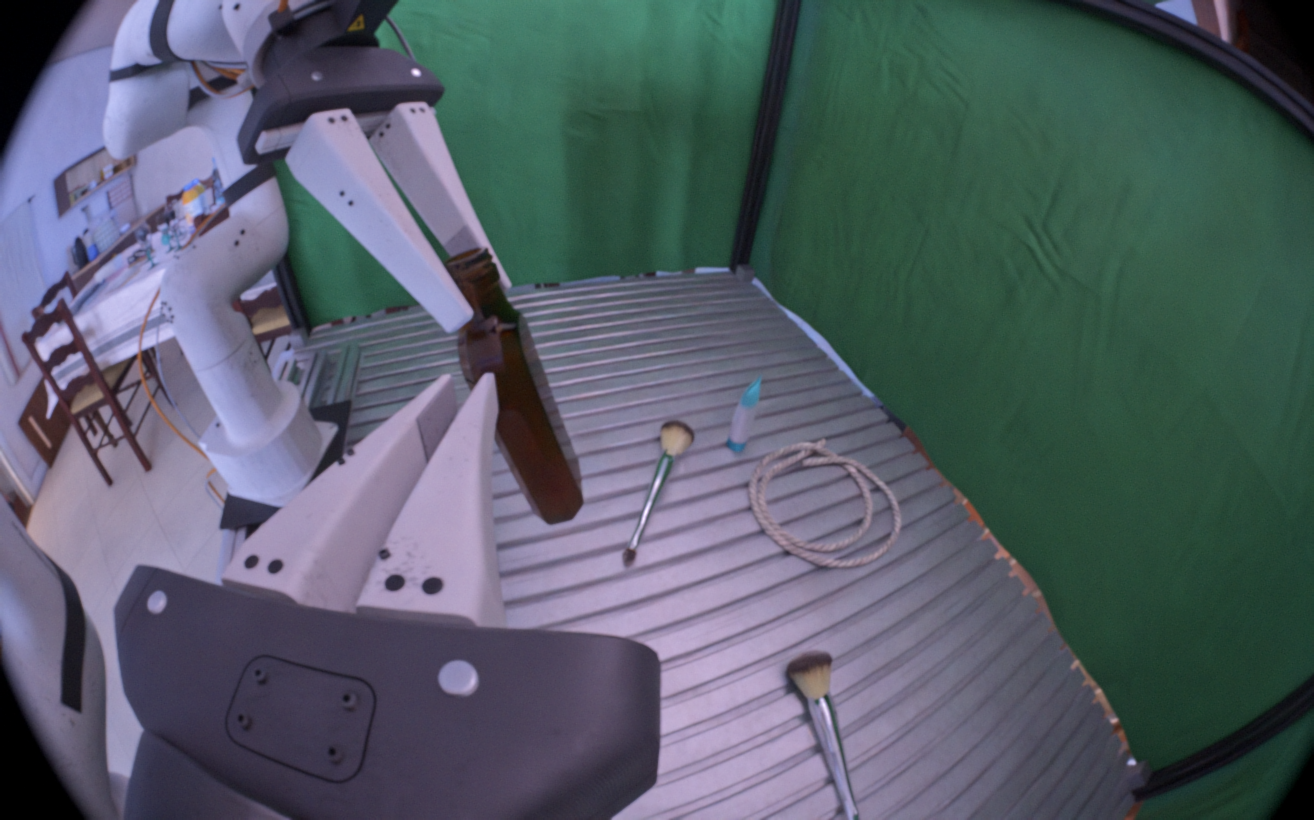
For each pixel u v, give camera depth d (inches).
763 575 17.19
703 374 26.26
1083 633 13.69
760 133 28.58
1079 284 13.33
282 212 12.14
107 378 30.42
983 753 11.25
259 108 3.70
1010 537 18.41
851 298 27.21
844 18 19.38
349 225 6.07
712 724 13.00
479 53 19.16
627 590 16.11
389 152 7.03
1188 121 5.77
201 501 40.65
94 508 29.02
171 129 5.92
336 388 20.10
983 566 18.56
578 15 19.54
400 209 6.25
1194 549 8.71
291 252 21.46
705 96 26.37
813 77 23.76
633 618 15.30
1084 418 14.01
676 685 13.58
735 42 23.96
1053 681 13.17
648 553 17.41
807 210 28.41
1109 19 6.33
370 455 4.27
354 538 3.50
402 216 6.27
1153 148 7.98
